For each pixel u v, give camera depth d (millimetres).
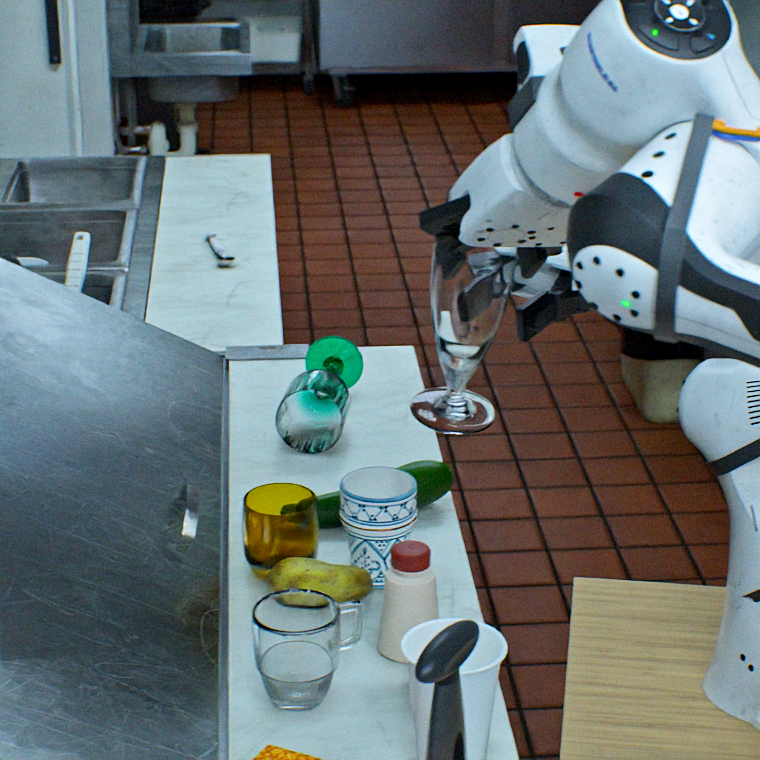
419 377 2322
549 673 3355
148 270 2866
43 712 1434
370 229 5897
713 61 1045
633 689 1989
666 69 1043
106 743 1438
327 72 7326
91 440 1925
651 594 2188
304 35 7873
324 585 1733
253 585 1809
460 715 1372
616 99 1077
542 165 1168
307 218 6003
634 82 1059
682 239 1019
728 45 1050
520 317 1439
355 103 7510
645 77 1052
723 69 1052
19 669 1471
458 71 7369
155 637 1624
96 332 2204
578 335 5000
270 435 2151
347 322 5086
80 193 3481
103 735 1446
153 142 4759
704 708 1953
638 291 1041
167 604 1689
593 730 1913
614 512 3979
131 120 4714
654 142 1086
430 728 1361
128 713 1492
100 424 1972
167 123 6200
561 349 4897
